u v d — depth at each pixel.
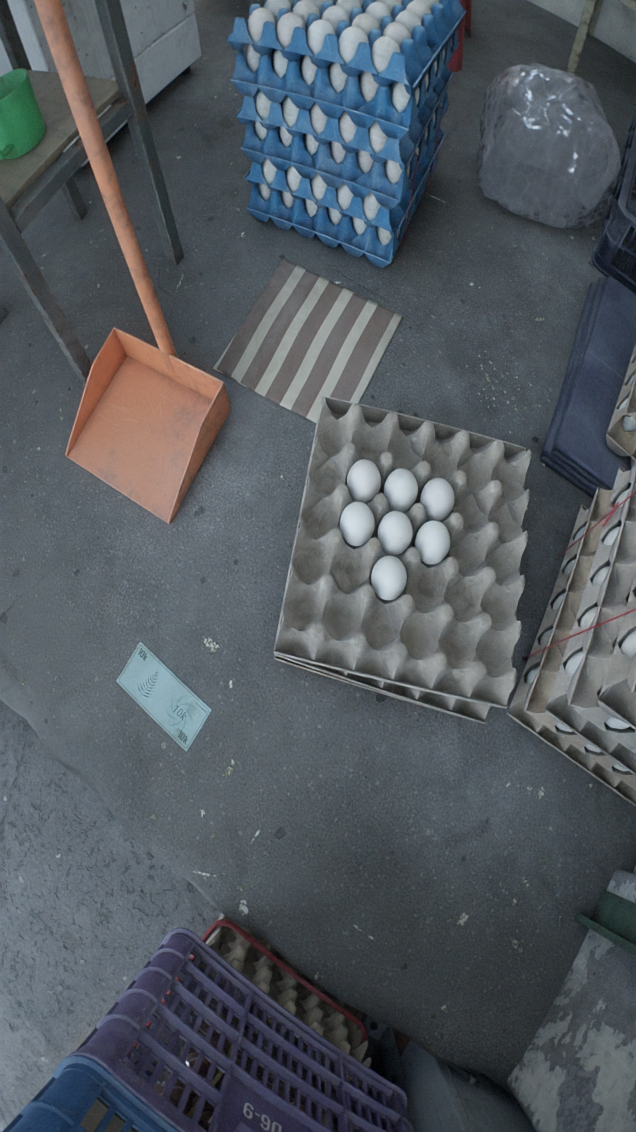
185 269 0.883
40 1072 0.802
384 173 0.717
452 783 0.661
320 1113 0.428
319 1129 0.395
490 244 0.880
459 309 0.841
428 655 0.600
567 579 0.655
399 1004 0.591
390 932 0.616
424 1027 0.582
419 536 0.618
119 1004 0.414
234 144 0.972
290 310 0.846
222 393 0.750
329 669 0.694
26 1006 0.842
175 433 0.796
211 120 1.000
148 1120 0.285
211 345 0.837
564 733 0.580
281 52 0.589
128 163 0.976
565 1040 0.499
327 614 0.635
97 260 0.903
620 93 1.054
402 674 0.619
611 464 0.712
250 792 0.669
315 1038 0.570
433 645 0.615
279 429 0.793
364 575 0.642
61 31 0.313
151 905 0.901
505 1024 0.572
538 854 0.630
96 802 0.951
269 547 0.749
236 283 0.869
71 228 0.933
